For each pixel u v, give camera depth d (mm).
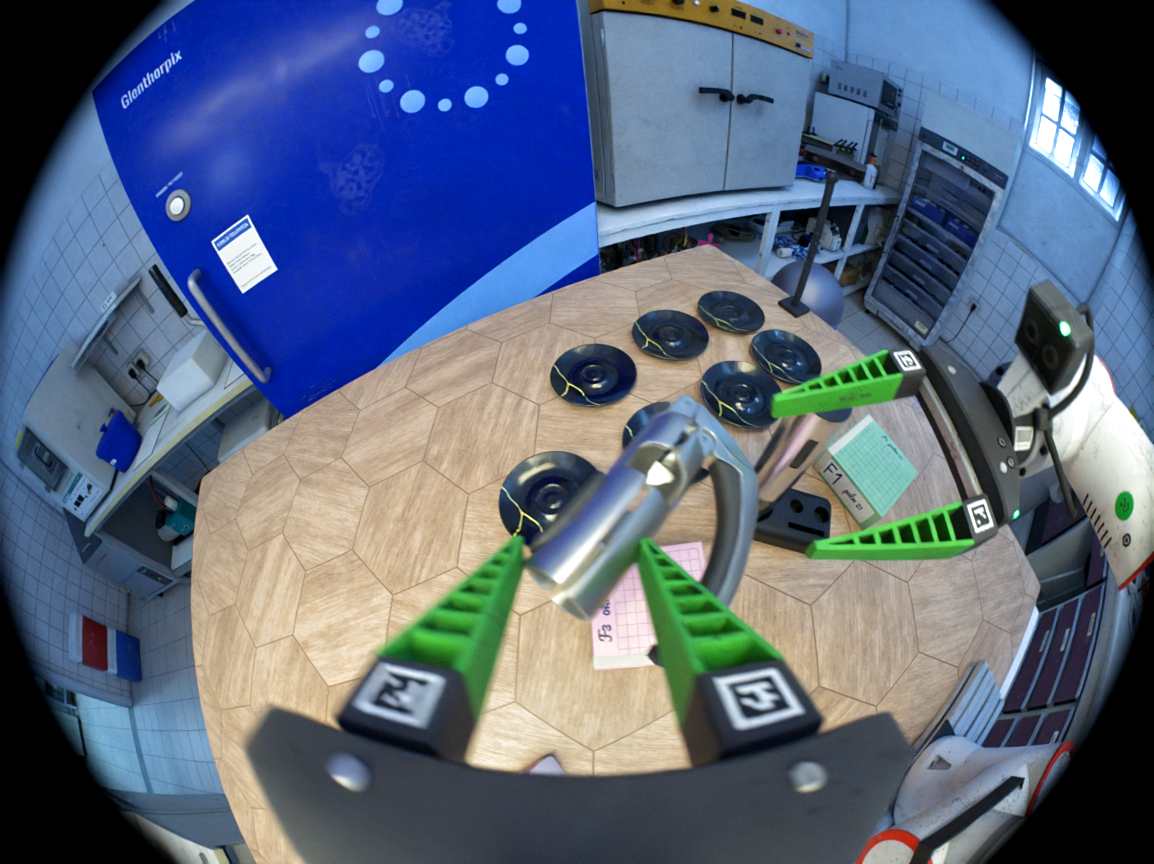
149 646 894
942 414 138
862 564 375
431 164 562
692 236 1807
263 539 479
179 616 1093
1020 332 79
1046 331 57
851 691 278
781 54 669
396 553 460
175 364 733
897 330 1833
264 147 342
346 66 316
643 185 992
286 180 420
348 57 303
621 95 719
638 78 686
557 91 540
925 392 153
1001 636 219
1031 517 913
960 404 123
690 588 111
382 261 666
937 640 273
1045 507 807
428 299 796
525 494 494
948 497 394
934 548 104
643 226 1033
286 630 383
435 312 832
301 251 542
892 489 379
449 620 90
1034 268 782
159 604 1110
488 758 293
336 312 686
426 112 471
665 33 574
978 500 99
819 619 347
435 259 730
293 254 535
